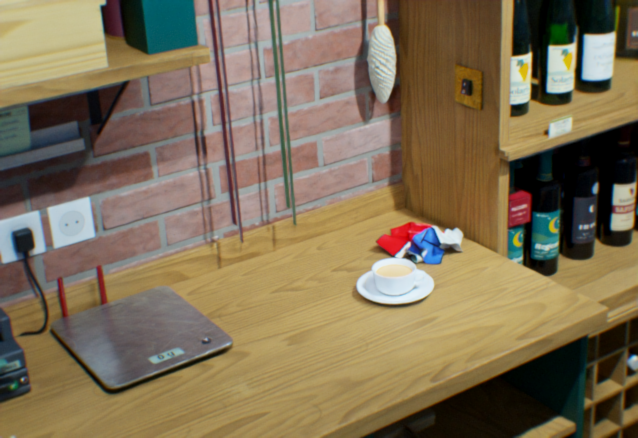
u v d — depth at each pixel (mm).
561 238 2578
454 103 2235
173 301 2072
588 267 2463
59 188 1990
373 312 2035
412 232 2315
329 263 2237
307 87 2238
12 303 2010
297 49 2192
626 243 2549
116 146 2028
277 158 2252
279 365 1879
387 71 2246
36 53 1635
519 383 2266
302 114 2252
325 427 1701
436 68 2254
